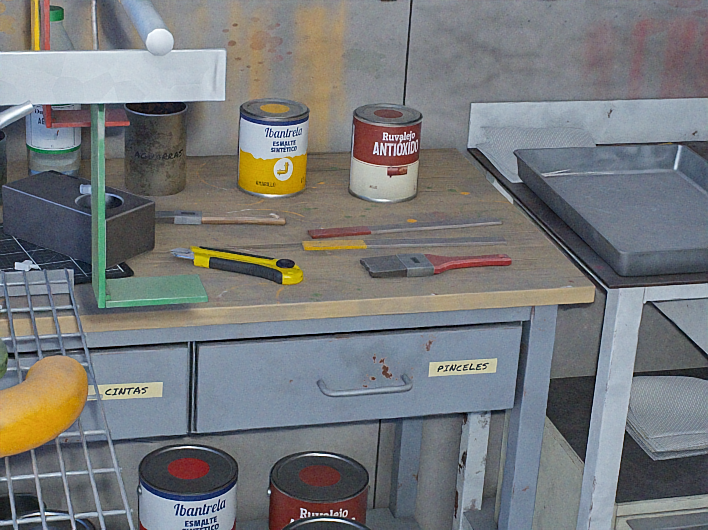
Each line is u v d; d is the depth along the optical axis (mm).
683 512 2441
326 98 2575
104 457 2722
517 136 2653
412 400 2173
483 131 2670
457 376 2177
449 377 2174
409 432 2810
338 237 2252
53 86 855
